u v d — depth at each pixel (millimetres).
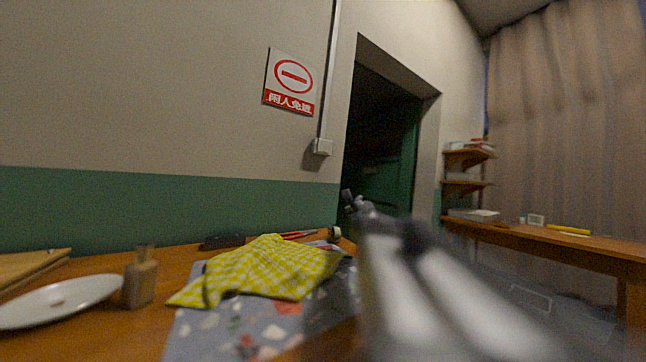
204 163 493
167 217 452
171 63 449
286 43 615
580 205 1250
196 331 214
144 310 241
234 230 539
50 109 350
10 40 324
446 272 109
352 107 2718
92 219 383
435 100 1315
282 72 604
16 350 180
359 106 2665
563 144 1297
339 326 236
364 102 2519
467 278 69
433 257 128
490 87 1639
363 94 2290
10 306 217
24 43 332
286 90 614
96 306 242
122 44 401
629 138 1108
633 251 717
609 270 725
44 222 349
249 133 557
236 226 541
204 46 486
